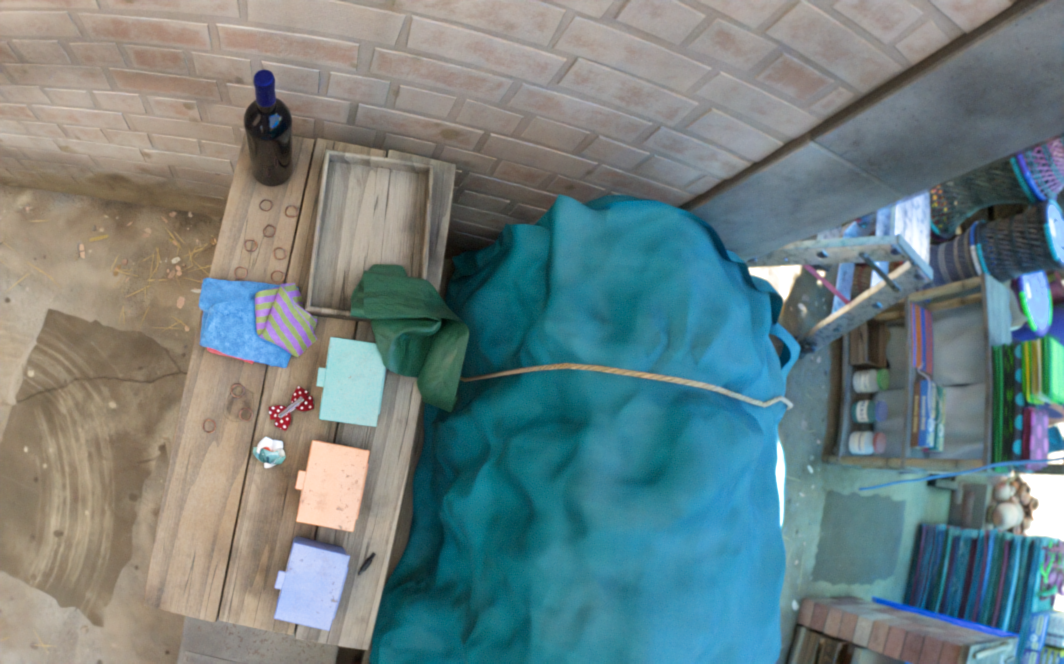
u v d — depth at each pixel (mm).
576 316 766
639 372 695
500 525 862
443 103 889
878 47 412
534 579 705
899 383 1433
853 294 1660
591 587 642
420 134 1007
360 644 885
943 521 1587
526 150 967
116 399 1658
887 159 561
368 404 873
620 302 744
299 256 970
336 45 793
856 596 1558
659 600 586
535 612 682
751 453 594
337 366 881
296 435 931
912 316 1281
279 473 923
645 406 674
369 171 982
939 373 1241
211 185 1485
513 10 626
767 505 662
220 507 915
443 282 1539
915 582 1503
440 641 1083
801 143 640
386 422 934
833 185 688
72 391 1661
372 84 880
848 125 546
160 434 1646
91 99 1091
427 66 796
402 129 1004
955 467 1006
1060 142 694
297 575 839
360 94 918
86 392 1660
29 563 1590
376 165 974
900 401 1418
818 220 807
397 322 870
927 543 1501
